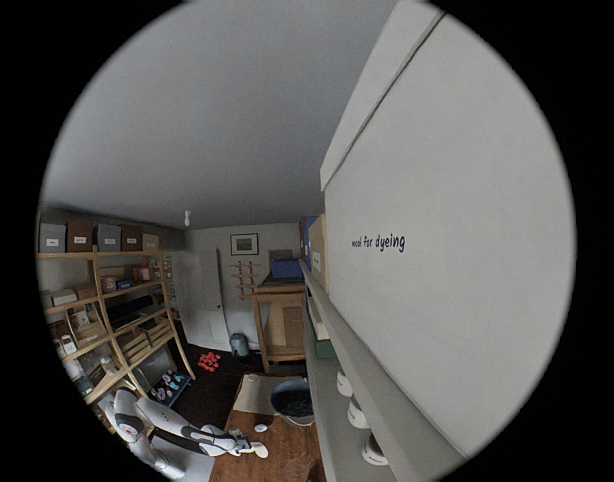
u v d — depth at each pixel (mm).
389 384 57
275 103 312
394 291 75
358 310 123
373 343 92
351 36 95
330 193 199
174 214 1268
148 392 571
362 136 94
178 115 243
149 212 1004
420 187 52
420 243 56
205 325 2270
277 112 350
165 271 3330
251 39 96
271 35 96
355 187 121
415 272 59
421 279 55
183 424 148
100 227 473
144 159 349
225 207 1335
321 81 239
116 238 680
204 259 2306
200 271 2282
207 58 109
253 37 92
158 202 847
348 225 143
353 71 196
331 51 144
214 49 93
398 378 56
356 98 80
